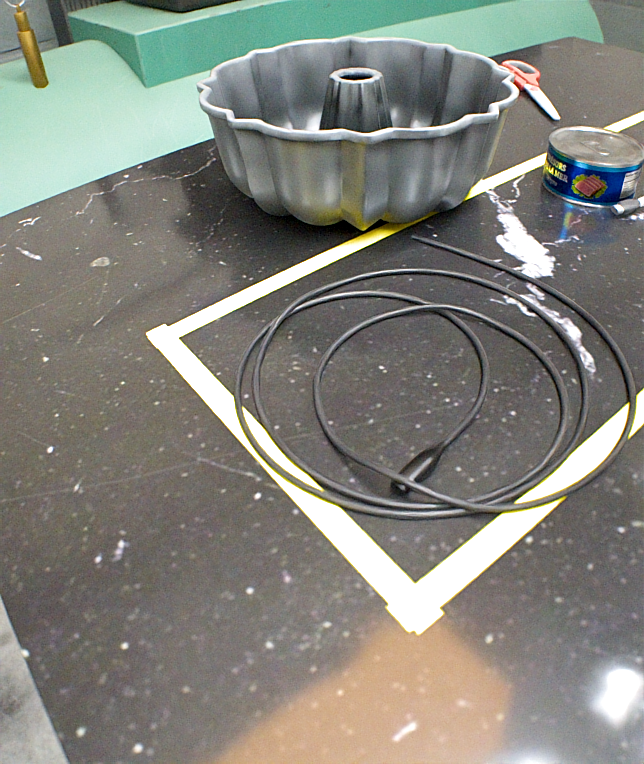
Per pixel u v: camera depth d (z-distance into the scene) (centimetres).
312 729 21.3
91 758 20.7
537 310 38.1
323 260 44.2
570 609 24.0
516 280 41.1
